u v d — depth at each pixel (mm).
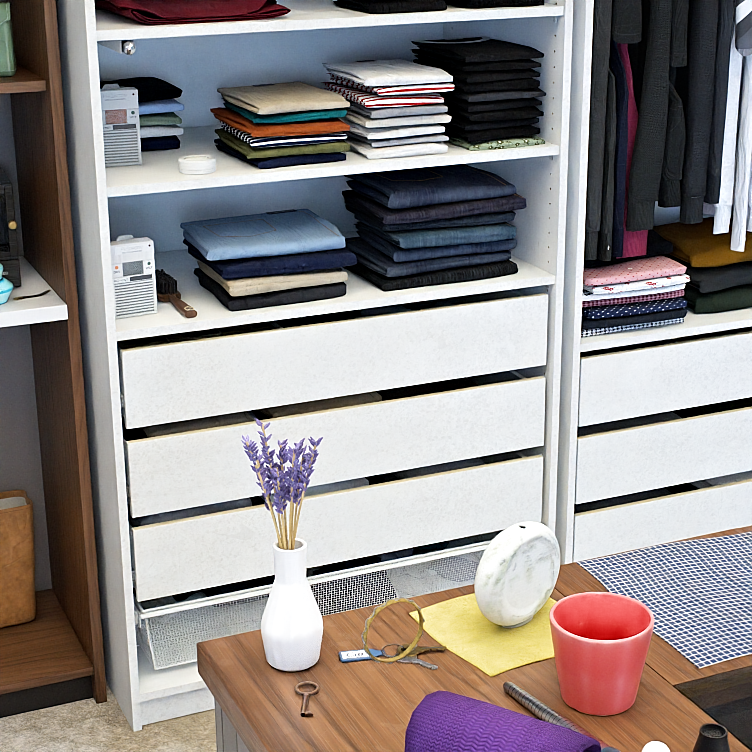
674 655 1694
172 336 3268
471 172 3328
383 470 3278
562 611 1611
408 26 3593
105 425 3045
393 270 3191
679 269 3456
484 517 3422
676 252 3617
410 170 3336
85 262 3006
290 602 1640
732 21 3295
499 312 3277
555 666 1673
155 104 3151
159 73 3386
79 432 3108
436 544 3753
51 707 3299
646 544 3637
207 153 3152
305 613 1645
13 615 3447
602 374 3436
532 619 1773
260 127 2985
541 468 3445
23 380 3452
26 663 3299
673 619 1771
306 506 3227
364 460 3251
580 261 3308
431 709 1432
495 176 3301
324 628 1757
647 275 3417
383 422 3242
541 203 3311
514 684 1616
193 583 3172
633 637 1537
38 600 3574
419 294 3178
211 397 3062
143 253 2998
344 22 2934
